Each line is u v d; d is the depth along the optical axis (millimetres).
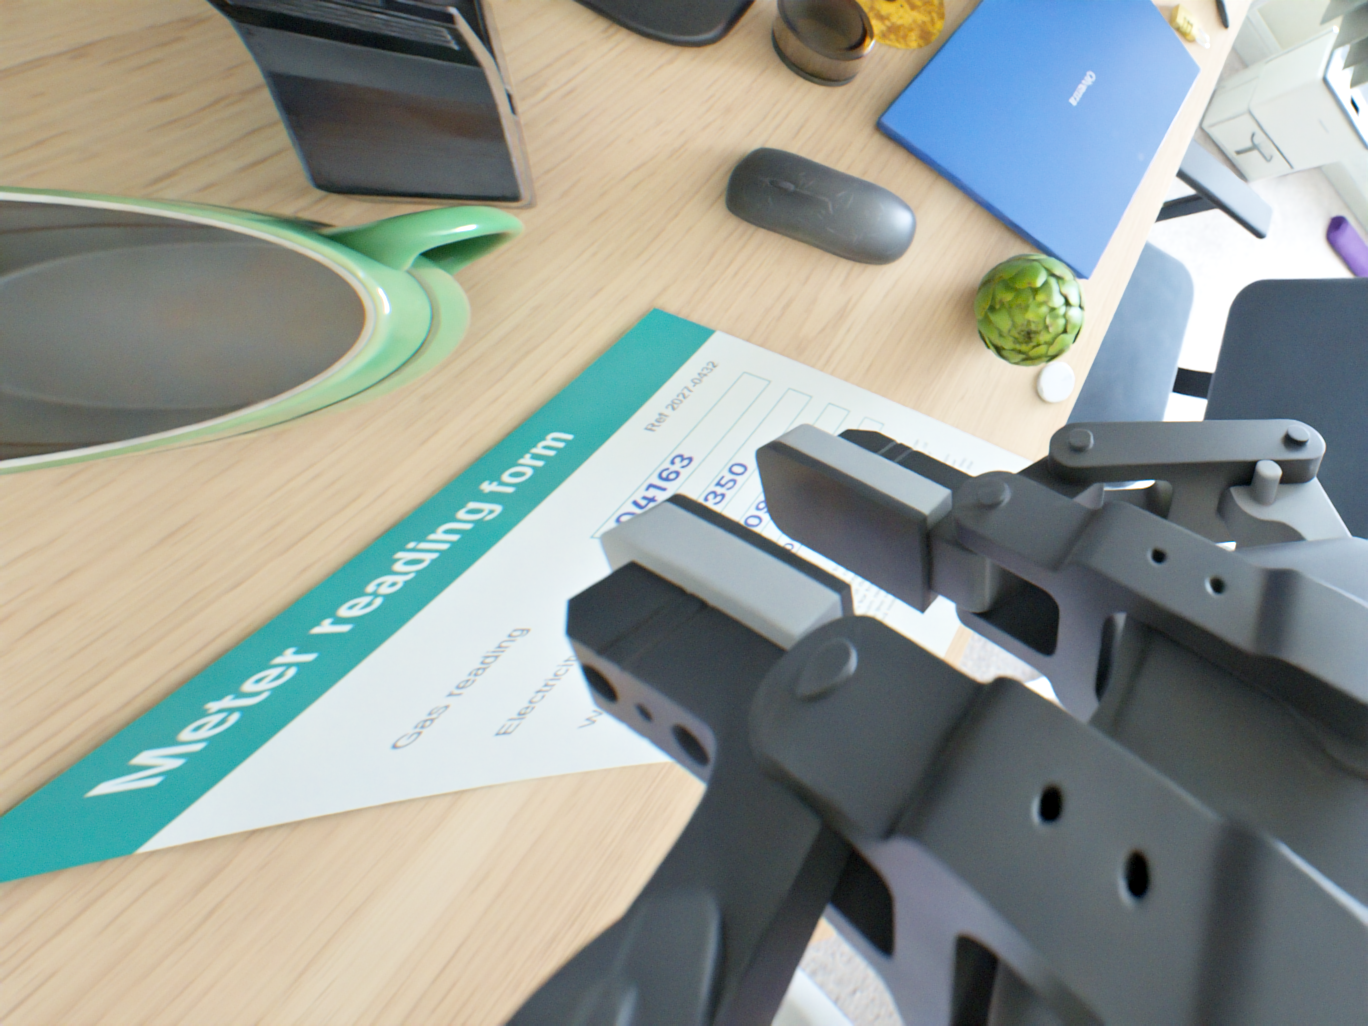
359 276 208
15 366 228
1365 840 54
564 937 301
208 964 254
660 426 310
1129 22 542
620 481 301
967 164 415
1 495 231
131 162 241
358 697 262
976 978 57
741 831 52
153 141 243
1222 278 1791
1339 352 752
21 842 235
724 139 333
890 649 61
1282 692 61
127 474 239
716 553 70
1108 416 855
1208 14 668
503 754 284
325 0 226
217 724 248
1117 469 92
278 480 252
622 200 305
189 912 251
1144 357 917
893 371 392
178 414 235
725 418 328
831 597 66
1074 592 71
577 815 300
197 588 245
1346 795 56
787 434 89
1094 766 50
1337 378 741
